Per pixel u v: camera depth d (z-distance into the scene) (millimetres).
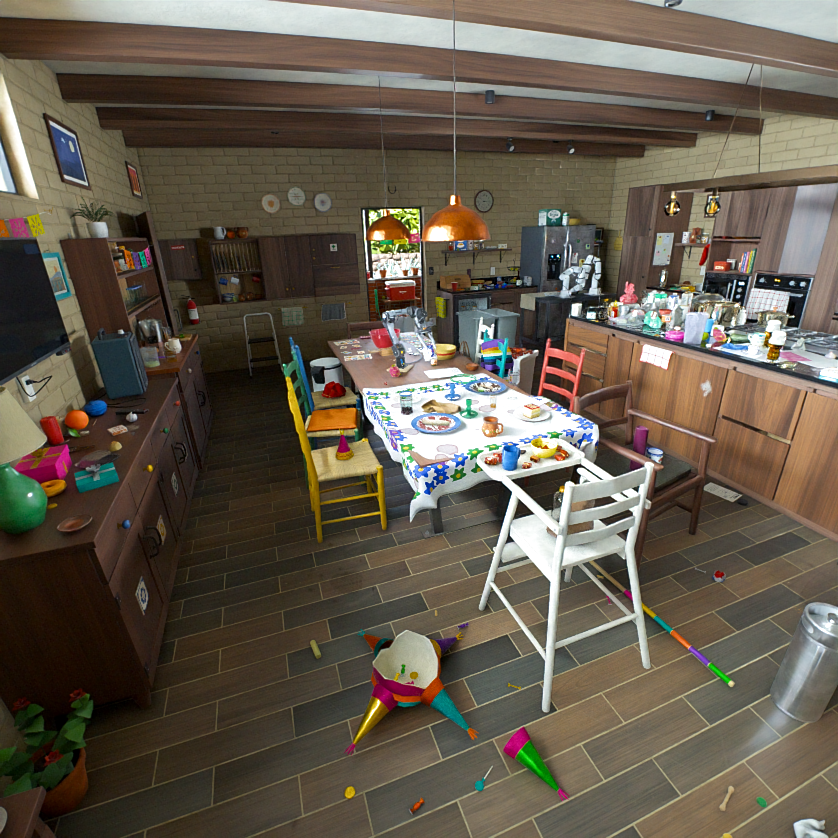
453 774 1526
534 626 2100
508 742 1534
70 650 1549
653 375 3567
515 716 1707
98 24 2317
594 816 1393
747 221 4885
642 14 2383
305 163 5780
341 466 2708
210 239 5722
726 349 3090
